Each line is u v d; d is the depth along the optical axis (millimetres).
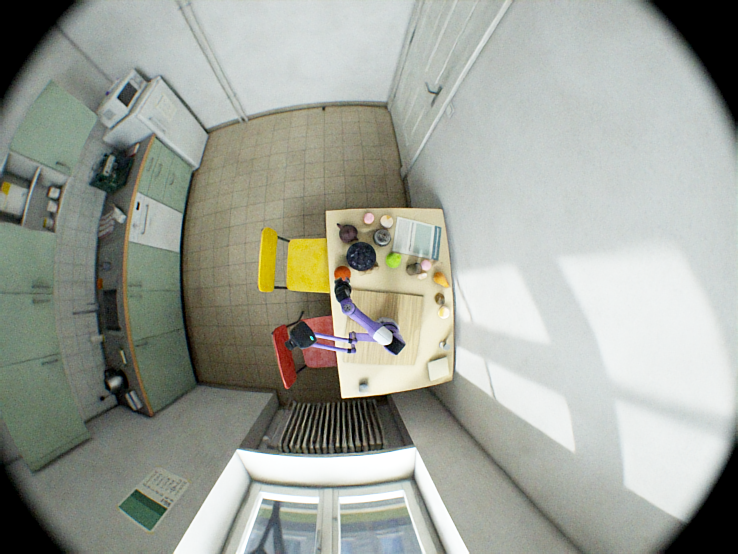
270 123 1856
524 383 606
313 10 574
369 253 1077
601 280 304
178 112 1045
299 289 1419
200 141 1597
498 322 820
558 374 441
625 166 154
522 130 466
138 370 870
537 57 217
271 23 614
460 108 775
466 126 790
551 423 410
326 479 885
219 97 1289
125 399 799
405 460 928
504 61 351
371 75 1452
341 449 1088
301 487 861
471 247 1014
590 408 274
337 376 1874
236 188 1819
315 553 353
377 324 711
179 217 1574
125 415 691
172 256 1508
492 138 644
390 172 1956
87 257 670
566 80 186
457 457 781
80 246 578
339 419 1422
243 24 528
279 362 1052
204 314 1768
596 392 271
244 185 1828
